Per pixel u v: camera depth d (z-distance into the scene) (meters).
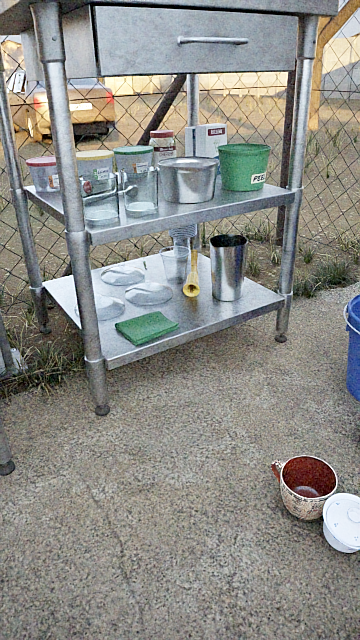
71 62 0.815
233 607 0.674
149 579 0.718
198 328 1.116
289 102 1.788
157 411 1.085
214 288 1.240
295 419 1.044
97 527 0.807
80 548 0.770
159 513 0.830
